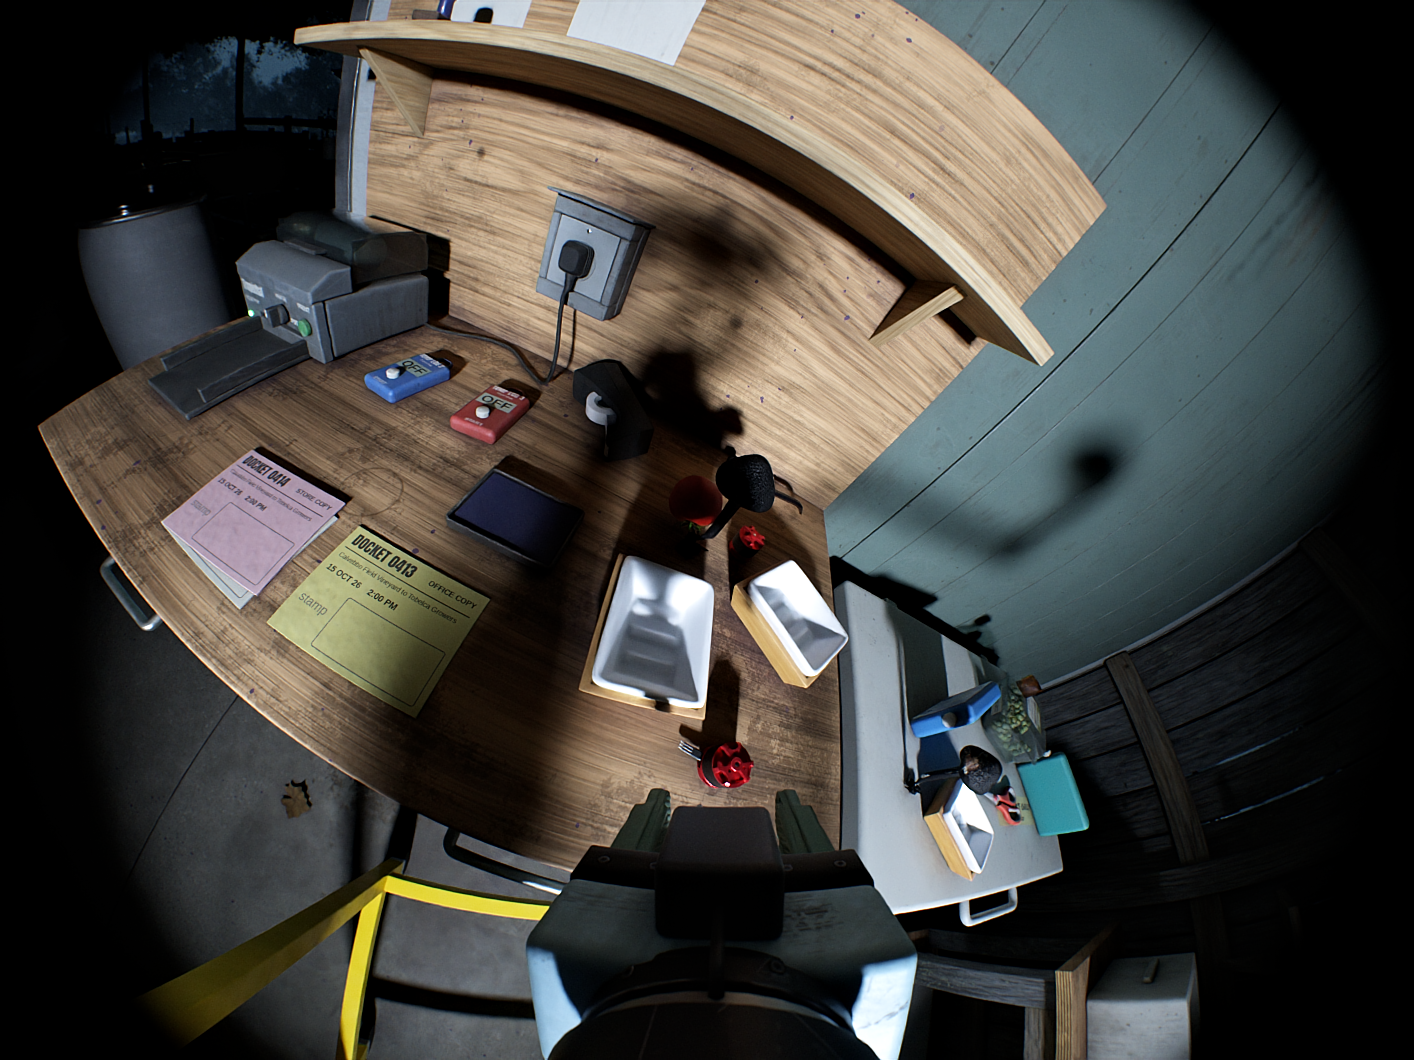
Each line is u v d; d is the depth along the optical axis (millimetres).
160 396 136
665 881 59
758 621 319
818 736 304
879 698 456
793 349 420
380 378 288
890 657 527
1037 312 309
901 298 338
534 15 153
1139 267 208
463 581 242
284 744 501
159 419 131
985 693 413
